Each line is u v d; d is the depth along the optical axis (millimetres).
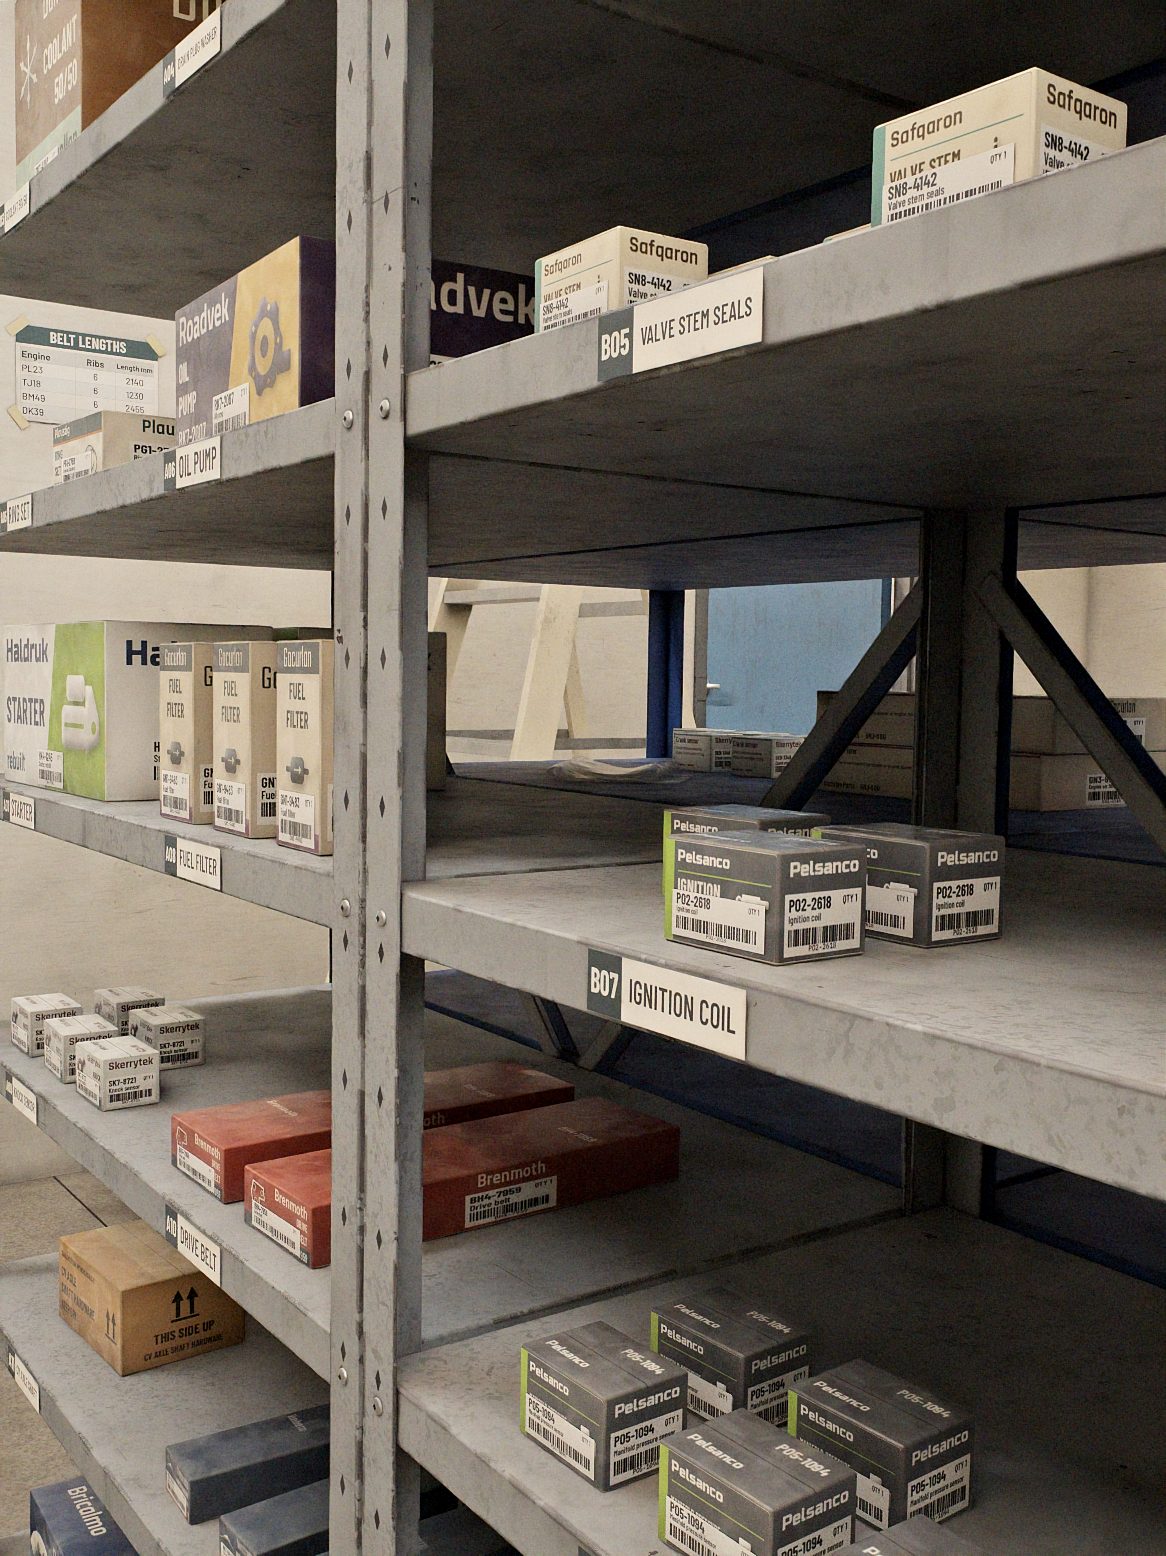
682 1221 1033
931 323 495
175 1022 1402
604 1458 686
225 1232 999
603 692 3796
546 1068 1429
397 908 768
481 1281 926
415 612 801
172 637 1275
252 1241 984
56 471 1314
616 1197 1079
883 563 1516
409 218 784
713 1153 1182
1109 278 437
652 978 600
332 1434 846
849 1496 622
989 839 647
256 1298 937
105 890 3094
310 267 902
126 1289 1346
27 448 2950
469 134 1060
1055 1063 446
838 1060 518
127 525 1245
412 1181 822
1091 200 428
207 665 1076
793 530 1211
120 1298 1344
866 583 4696
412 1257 825
